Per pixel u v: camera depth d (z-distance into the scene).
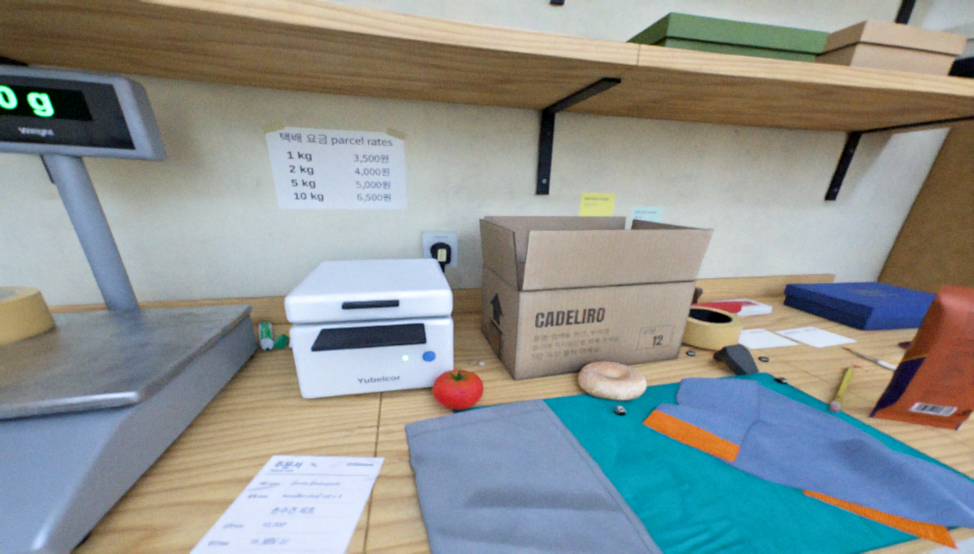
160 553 0.258
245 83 0.526
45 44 0.409
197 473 0.324
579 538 0.266
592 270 0.456
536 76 0.452
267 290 0.656
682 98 0.541
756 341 0.633
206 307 0.478
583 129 0.682
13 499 0.241
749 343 0.624
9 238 0.549
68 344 0.367
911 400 0.399
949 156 0.881
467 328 0.665
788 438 0.381
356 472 0.327
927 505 0.299
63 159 0.414
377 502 0.297
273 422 0.392
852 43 0.509
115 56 0.439
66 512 0.243
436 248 0.633
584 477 0.322
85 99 0.396
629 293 0.489
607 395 0.438
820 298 0.765
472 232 0.705
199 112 0.544
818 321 0.745
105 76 0.394
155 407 0.321
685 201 0.788
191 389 0.371
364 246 0.668
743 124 0.739
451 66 0.422
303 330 0.396
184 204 0.580
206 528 0.275
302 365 0.408
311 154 0.591
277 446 0.357
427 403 0.434
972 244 0.853
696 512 0.295
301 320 0.391
